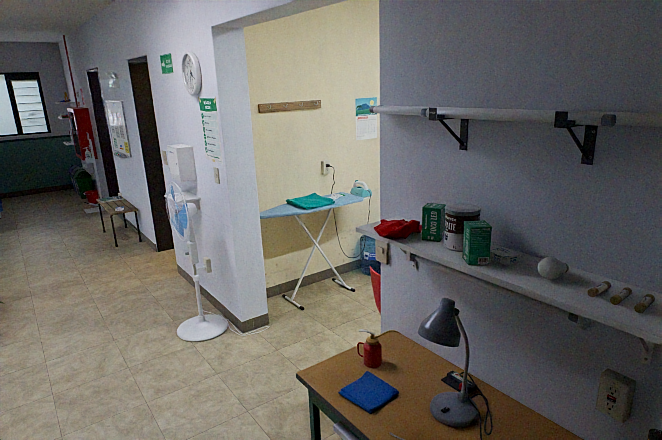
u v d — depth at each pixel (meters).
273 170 3.900
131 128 5.195
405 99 1.690
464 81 1.466
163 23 3.641
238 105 3.153
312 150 4.082
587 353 1.312
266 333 3.566
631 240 1.157
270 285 4.138
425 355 1.814
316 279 4.431
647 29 1.040
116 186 7.273
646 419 1.215
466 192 1.548
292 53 3.763
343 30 3.997
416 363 1.765
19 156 8.508
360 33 4.106
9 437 2.593
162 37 3.726
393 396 1.581
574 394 1.371
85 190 8.215
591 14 1.127
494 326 1.565
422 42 1.572
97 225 6.586
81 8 5.041
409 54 1.630
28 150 8.569
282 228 4.080
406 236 1.555
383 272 1.999
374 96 4.353
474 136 1.477
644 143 1.091
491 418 1.449
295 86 3.845
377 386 1.622
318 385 1.660
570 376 1.370
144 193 5.319
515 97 1.334
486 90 1.407
